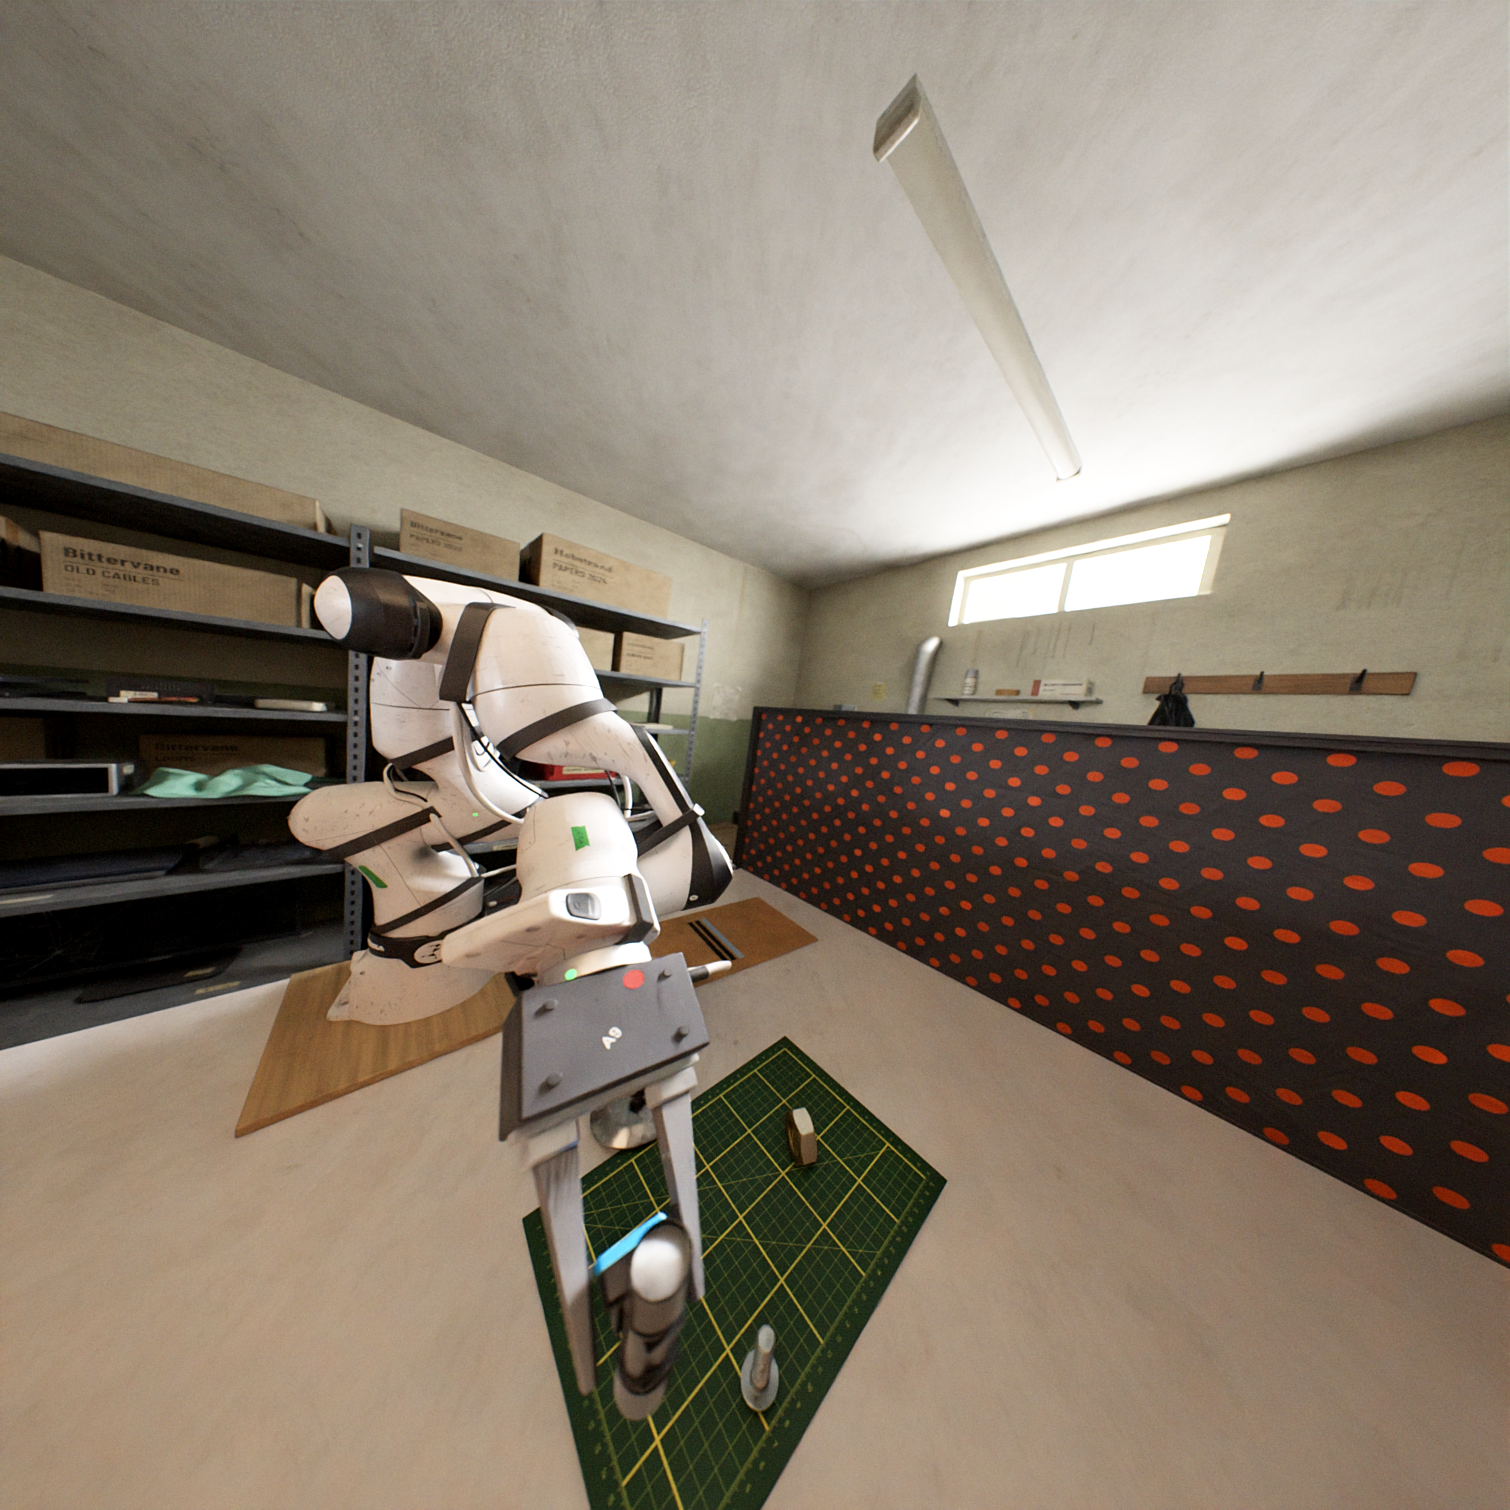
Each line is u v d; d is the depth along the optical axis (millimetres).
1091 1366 271
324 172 785
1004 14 554
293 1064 427
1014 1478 228
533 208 815
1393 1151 385
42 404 1061
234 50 641
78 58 662
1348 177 681
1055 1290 308
